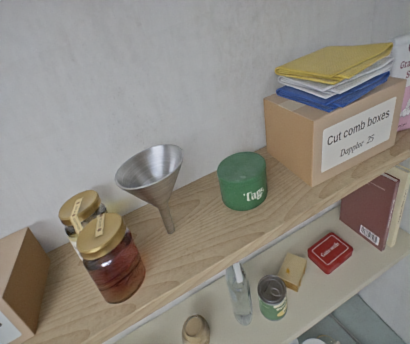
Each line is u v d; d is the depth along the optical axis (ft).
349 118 1.438
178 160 1.384
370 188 2.187
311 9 1.829
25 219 1.551
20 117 1.351
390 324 3.011
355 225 2.499
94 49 1.376
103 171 1.642
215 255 1.316
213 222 1.517
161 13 1.445
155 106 1.627
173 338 2.122
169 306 2.363
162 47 1.514
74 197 1.460
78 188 1.616
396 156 1.602
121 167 1.383
